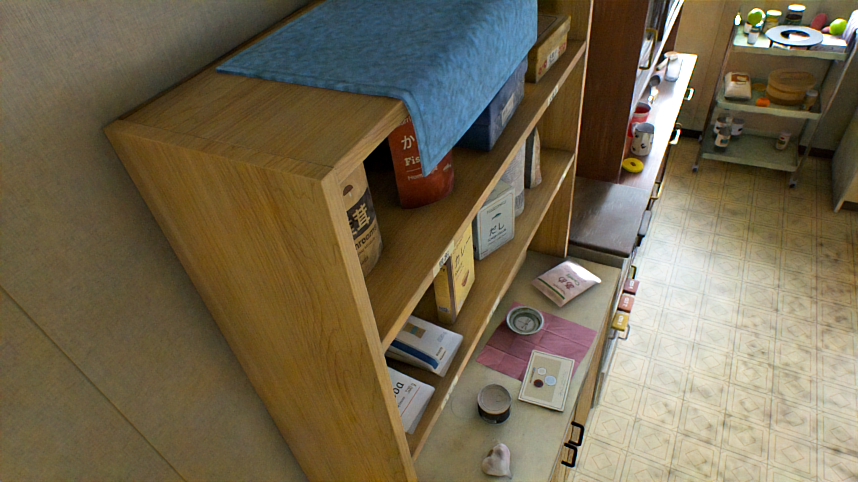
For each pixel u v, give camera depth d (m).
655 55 1.923
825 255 2.594
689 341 2.314
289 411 0.837
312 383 0.713
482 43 0.613
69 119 0.500
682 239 2.771
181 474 0.750
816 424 1.993
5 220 0.473
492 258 1.076
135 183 0.569
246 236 0.533
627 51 1.502
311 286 0.538
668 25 2.059
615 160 1.742
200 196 0.523
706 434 2.007
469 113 0.614
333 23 0.663
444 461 1.158
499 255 1.080
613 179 1.792
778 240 2.698
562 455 1.387
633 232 1.574
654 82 2.355
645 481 1.905
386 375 0.625
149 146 0.506
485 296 1.004
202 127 0.505
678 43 3.105
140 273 0.610
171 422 0.709
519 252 1.081
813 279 2.494
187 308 0.685
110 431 0.626
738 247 2.690
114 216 0.564
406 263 0.687
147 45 0.550
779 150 3.056
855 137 2.782
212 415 0.777
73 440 0.586
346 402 0.701
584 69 1.174
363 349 0.577
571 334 1.368
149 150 0.510
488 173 0.814
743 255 2.647
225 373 0.780
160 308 0.647
